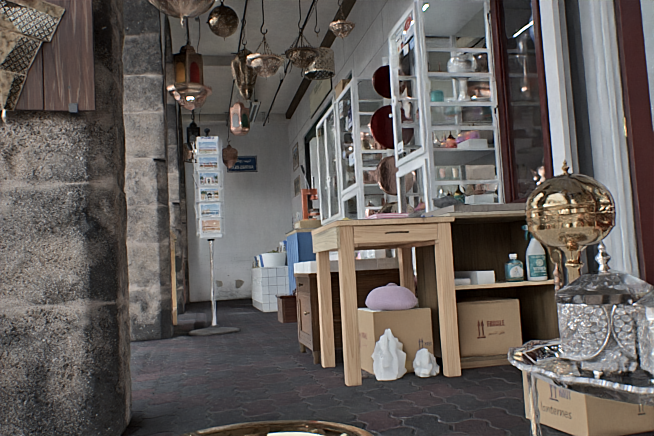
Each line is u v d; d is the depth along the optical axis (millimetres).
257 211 11243
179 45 7582
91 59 1784
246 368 3022
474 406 1987
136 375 2989
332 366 2926
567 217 1678
